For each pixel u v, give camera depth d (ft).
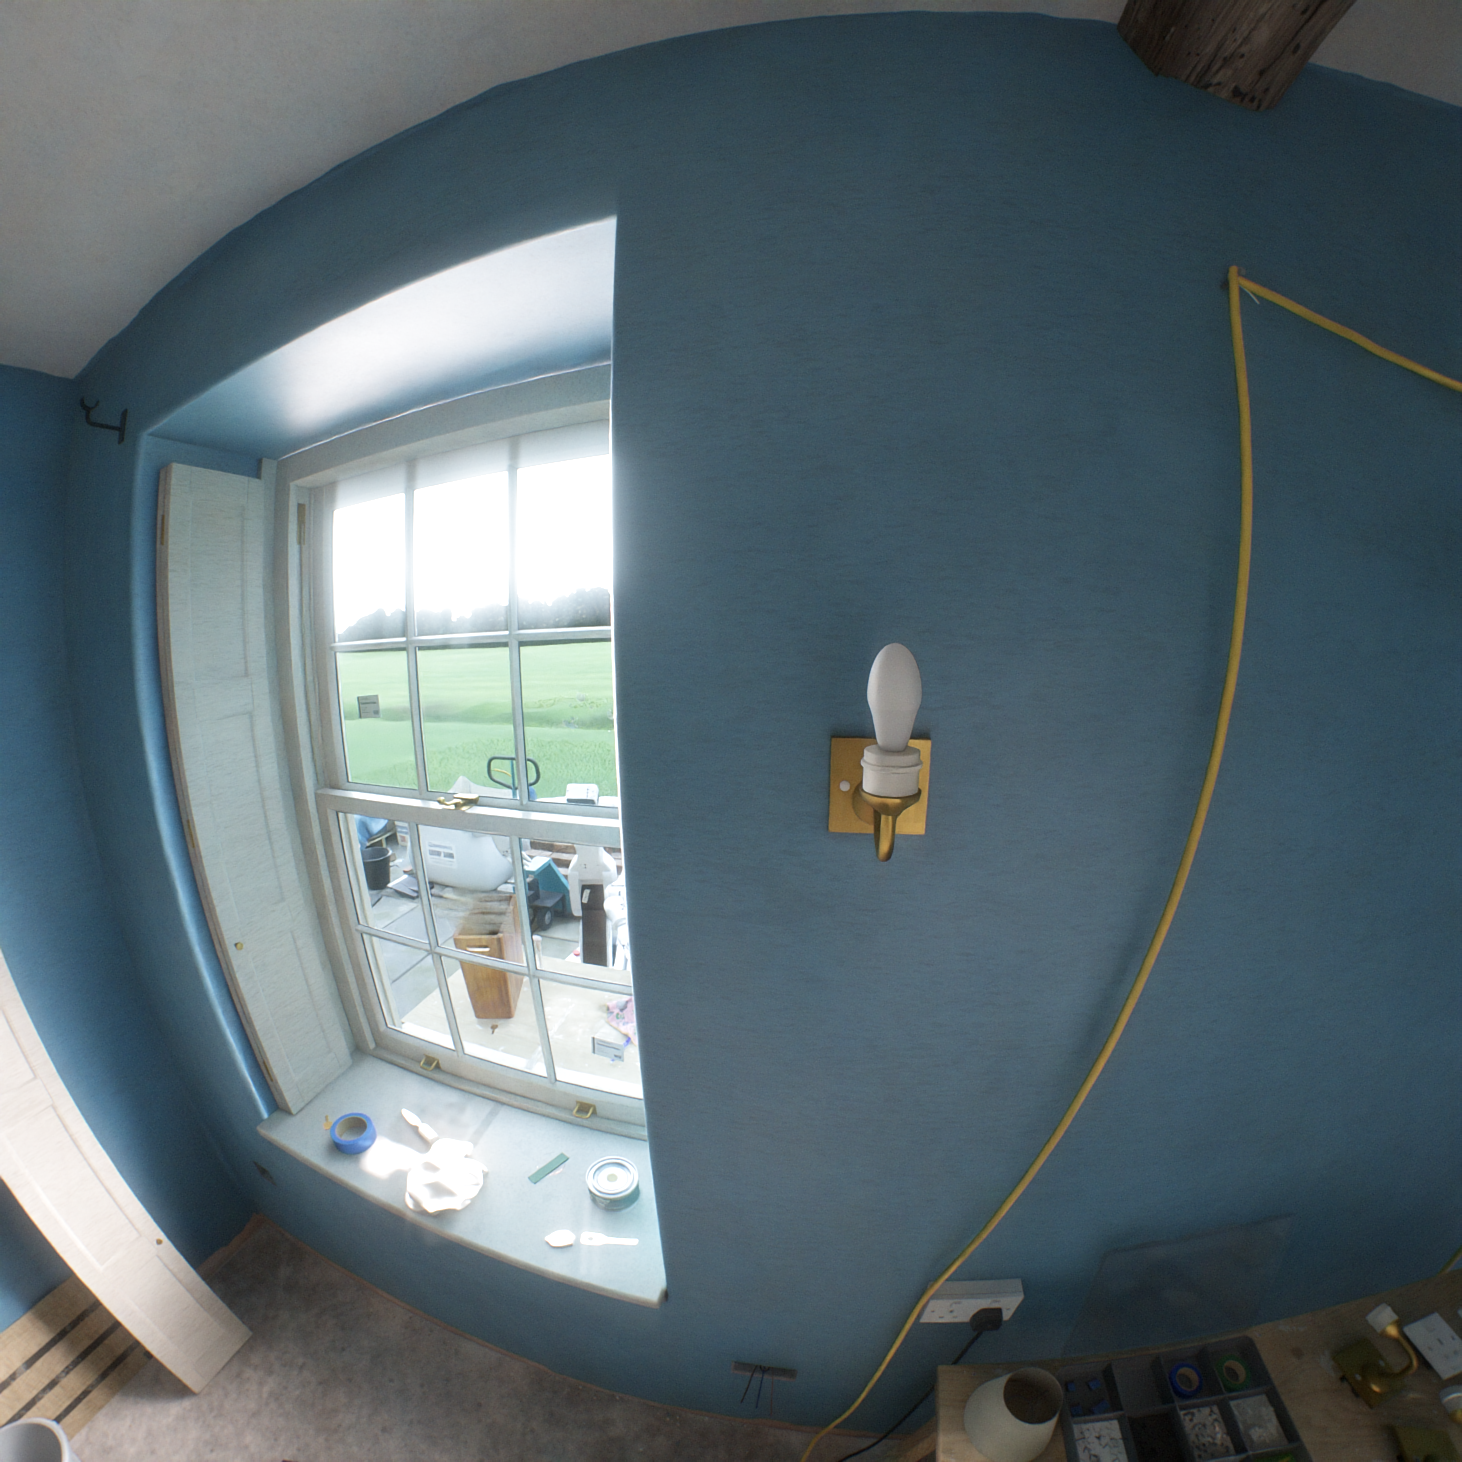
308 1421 1.916
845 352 1.410
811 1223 1.911
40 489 2.379
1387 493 1.006
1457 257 0.681
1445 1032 1.083
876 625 1.518
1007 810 1.505
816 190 1.324
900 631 1.505
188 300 2.014
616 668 1.717
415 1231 2.728
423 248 1.641
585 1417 2.534
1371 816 1.170
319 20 0.858
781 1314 2.089
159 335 2.111
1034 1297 1.740
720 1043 1.839
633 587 1.658
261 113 1.163
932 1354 1.948
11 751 2.349
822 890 1.667
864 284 1.357
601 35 1.227
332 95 1.216
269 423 2.693
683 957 1.812
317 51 0.983
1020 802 1.493
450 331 2.155
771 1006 1.769
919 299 1.330
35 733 2.554
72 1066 2.414
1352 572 1.100
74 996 2.605
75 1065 2.442
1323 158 0.784
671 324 1.504
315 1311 2.967
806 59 1.207
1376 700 1.125
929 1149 1.727
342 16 0.876
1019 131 1.115
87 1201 1.891
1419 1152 1.125
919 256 1.302
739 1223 1.997
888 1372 2.049
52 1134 1.884
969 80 1.102
